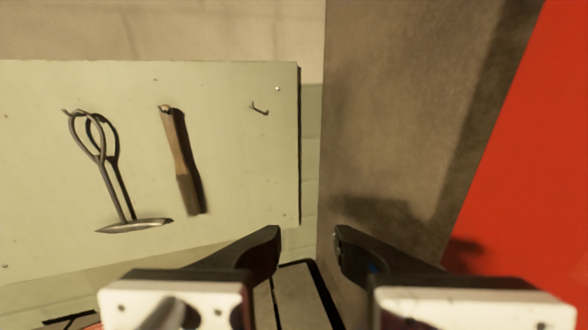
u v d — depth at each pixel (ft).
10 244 1.418
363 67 1.085
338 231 0.359
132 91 1.256
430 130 0.743
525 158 0.384
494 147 0.429
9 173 1.256
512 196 0.410
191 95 1.349
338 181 1.563
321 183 1.938
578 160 0.323
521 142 0.386
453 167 0.677
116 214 1.531
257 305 1.780
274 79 1.447
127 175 1.442
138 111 1.306
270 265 0.335
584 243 0.327
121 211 1.444
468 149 0.625
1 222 1.350
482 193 0.462
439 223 0.754
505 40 0.509
